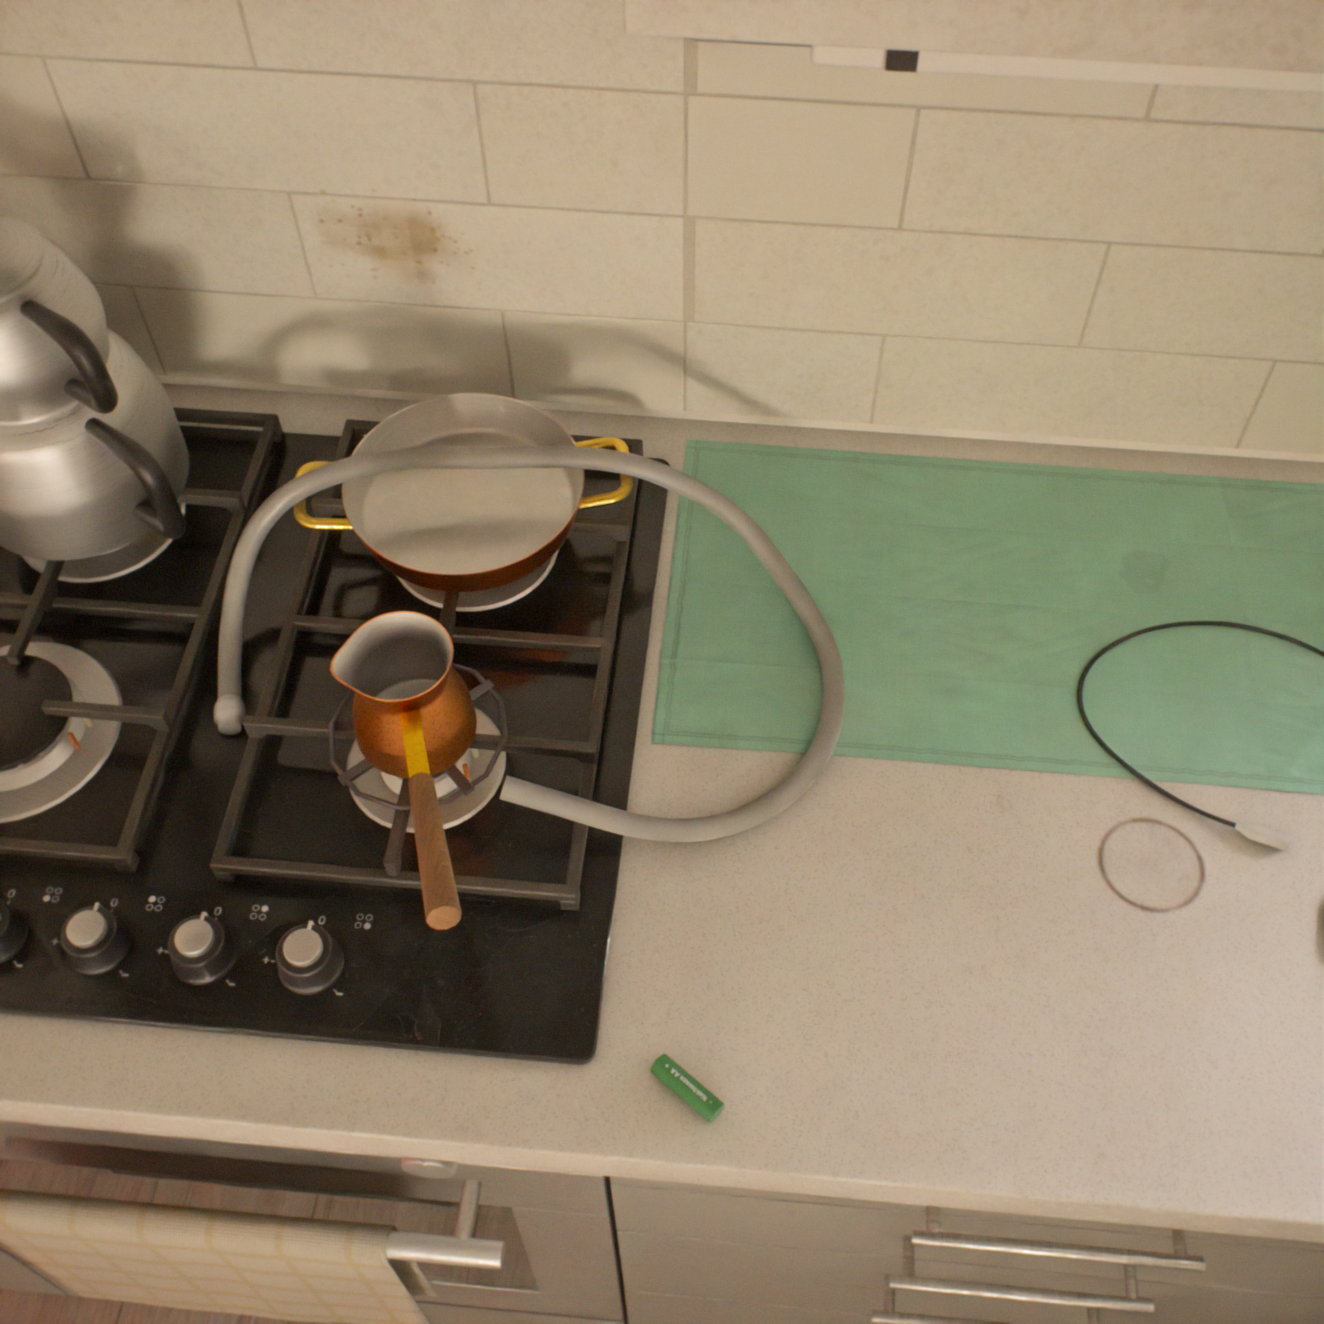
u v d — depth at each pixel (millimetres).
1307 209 1033
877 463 1222
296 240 1138
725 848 1017
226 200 1112
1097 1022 946
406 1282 1202
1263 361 1149
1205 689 1093
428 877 807
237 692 1061
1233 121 983
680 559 1162
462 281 1156
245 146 1071
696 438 1238
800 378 1208
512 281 1151
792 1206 1052
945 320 1144
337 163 1076
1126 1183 888
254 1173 1110
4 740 1024
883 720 1077
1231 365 1155
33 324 950
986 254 1090
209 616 1095
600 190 1074
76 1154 1112
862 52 648
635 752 1061
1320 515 1191
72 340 932
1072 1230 1037
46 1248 1106
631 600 1130
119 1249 1082
